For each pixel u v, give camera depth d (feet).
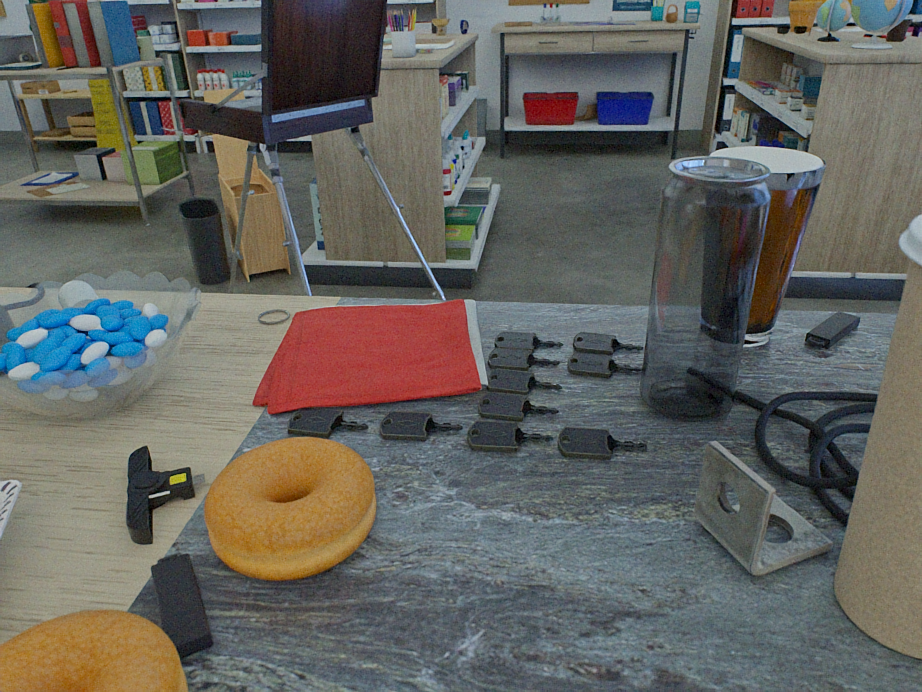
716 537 1.246
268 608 1.167
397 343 1.936
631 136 18.299
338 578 1.222
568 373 1.824
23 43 13.257
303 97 6.394
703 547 1.264
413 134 9.247
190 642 1.078
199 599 1.149
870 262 9.256
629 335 2.004
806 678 1.026
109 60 12.612
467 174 10.842
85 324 1.749
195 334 2.097
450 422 1.638
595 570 1.223
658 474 1.450
